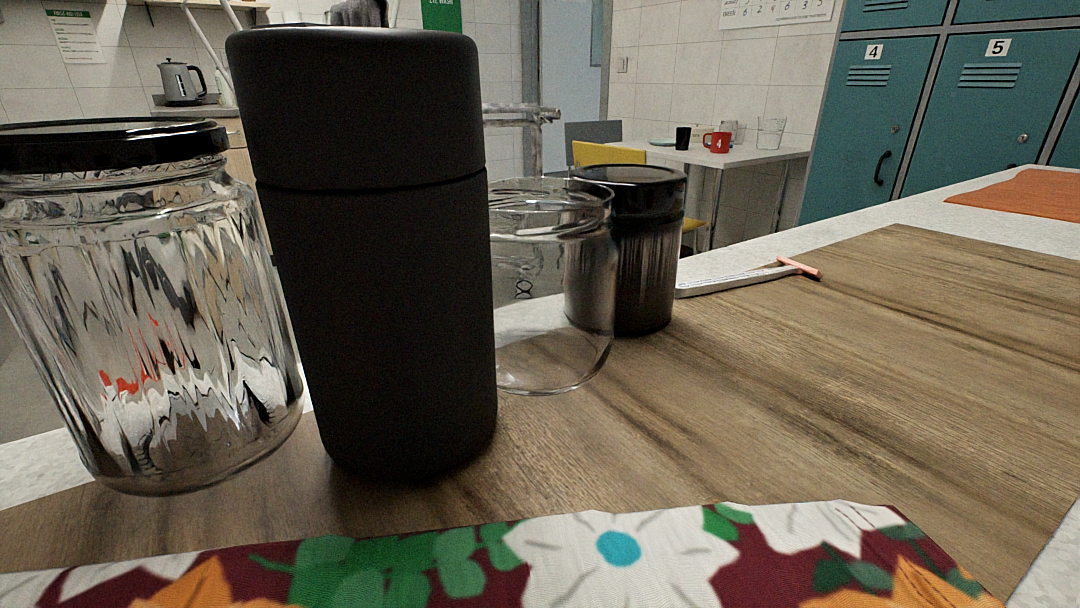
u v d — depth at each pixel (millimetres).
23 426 1642
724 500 193
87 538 179
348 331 165
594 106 4361
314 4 3078
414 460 191
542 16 3819
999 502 191
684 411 244
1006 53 1295
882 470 207
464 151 161
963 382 265
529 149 4221
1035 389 259
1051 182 741
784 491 197
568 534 173
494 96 3930
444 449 195
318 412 193
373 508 190
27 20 2460
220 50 2907
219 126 176
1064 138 1244
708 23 2509
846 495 195
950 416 239
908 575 159
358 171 143
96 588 157
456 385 187
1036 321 330
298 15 2865
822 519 179
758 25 2292
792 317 337
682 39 2659
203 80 2800
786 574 159
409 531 181
